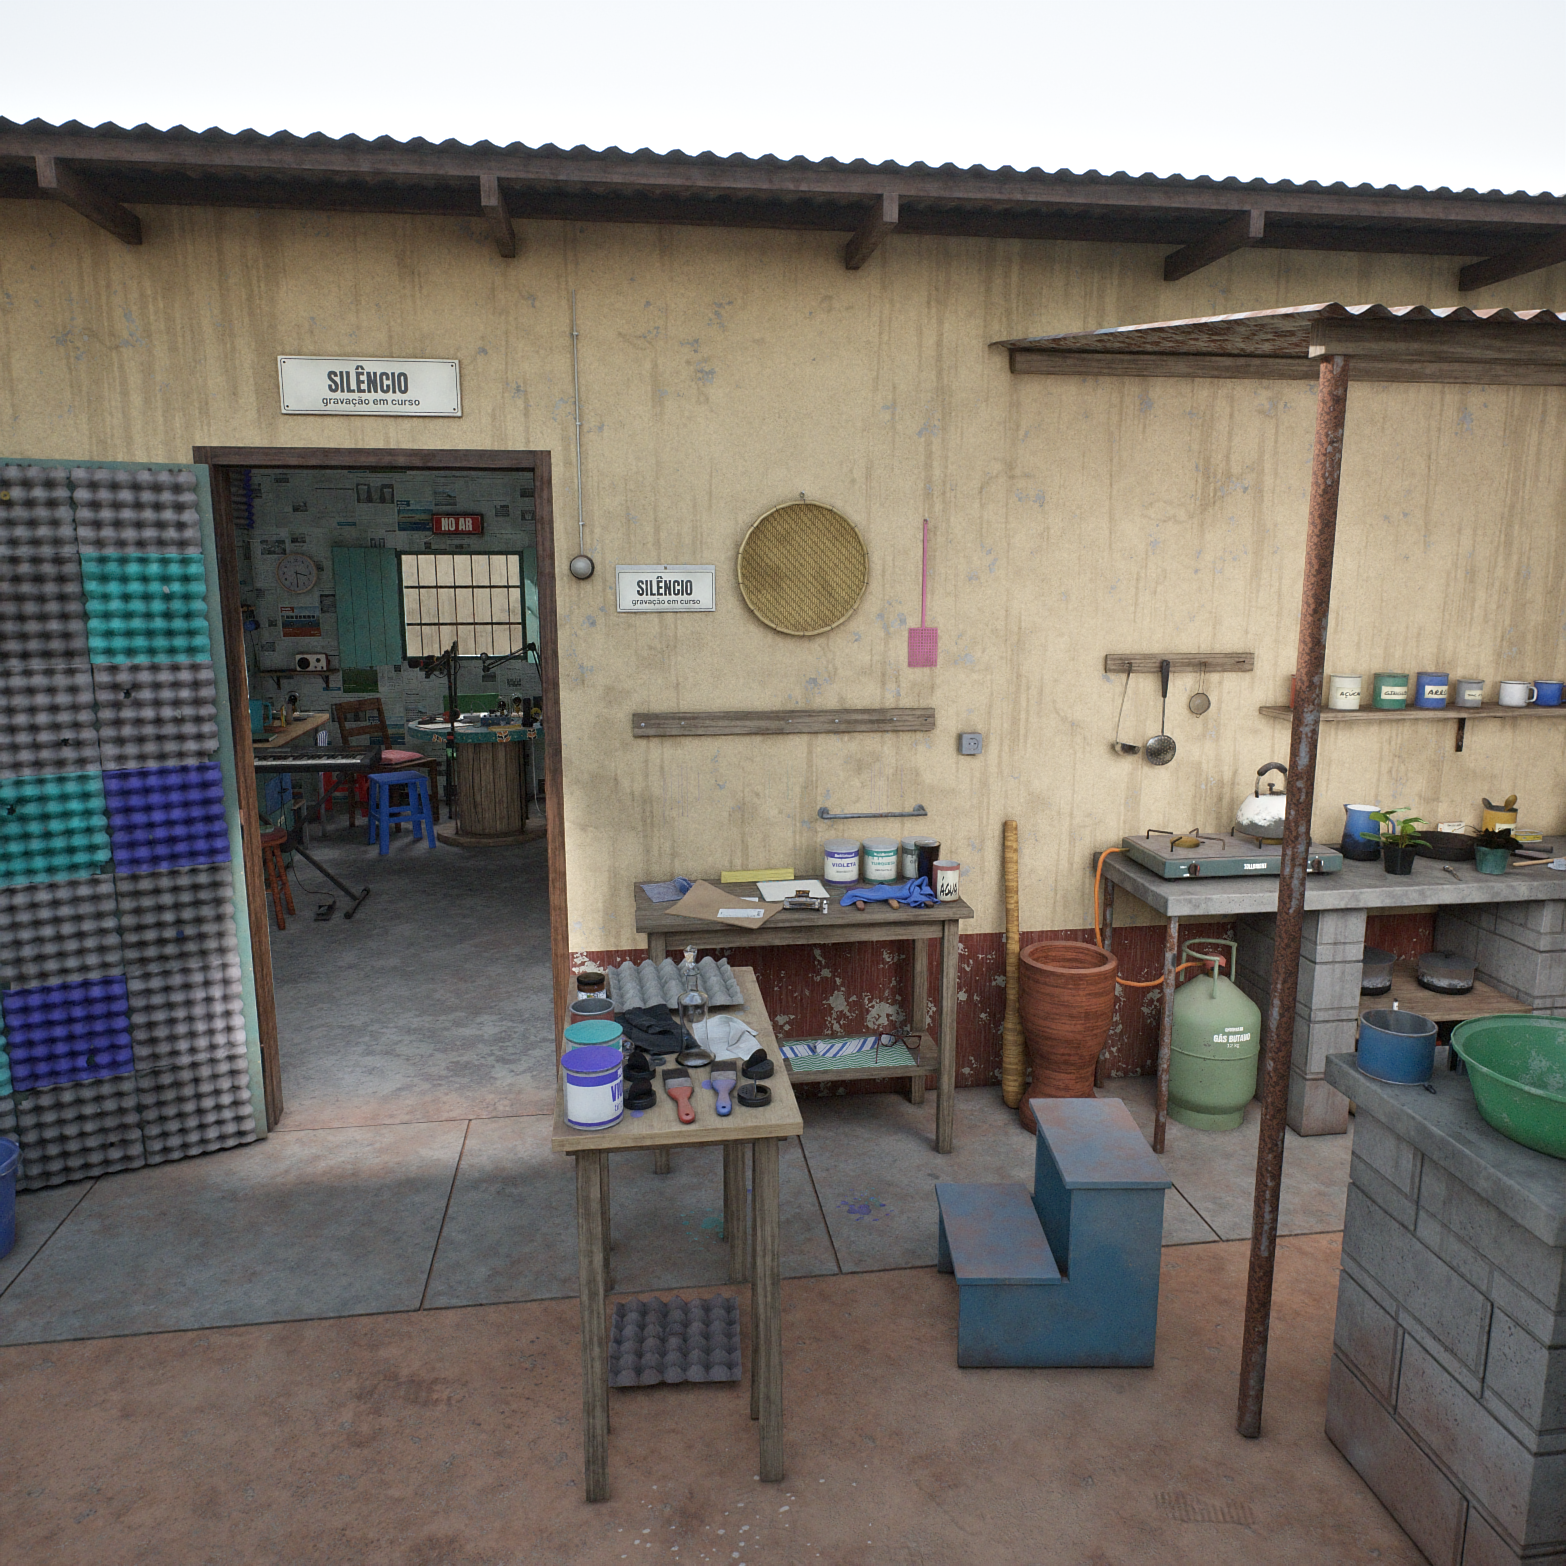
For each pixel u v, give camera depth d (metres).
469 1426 2.479
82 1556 2.156
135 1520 2.237
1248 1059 3.696
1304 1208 3.298
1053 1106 2.903
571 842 3.708
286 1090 4.032
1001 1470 2.359
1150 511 3.778
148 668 3.293
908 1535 2.202
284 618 8.515
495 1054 4.326
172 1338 2.760
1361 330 2.033
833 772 3.788
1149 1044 4.130
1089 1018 3.585
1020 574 3.756
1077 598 3.797
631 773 3.695
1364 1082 2.220
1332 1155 3.592
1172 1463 2.378
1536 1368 1.867
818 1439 2.443
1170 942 3.478
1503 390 3.873
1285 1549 2.171
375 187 3.214
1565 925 3.699
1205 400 3.737
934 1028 4.002
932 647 3.754
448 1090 4.032
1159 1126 3.586
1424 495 3.901
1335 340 2.030
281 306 3.312
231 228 3.259
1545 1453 1.888
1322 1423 2.488
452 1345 2.735
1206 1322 2.818
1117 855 3.907
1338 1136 3.710
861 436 3.606
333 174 2.860
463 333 3.392
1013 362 3.607
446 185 3.248
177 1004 3.457
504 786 7.586
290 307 3.316
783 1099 2.277
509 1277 2.981
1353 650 3.967
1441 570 3.959
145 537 3.225
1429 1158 2.107
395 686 8.711
